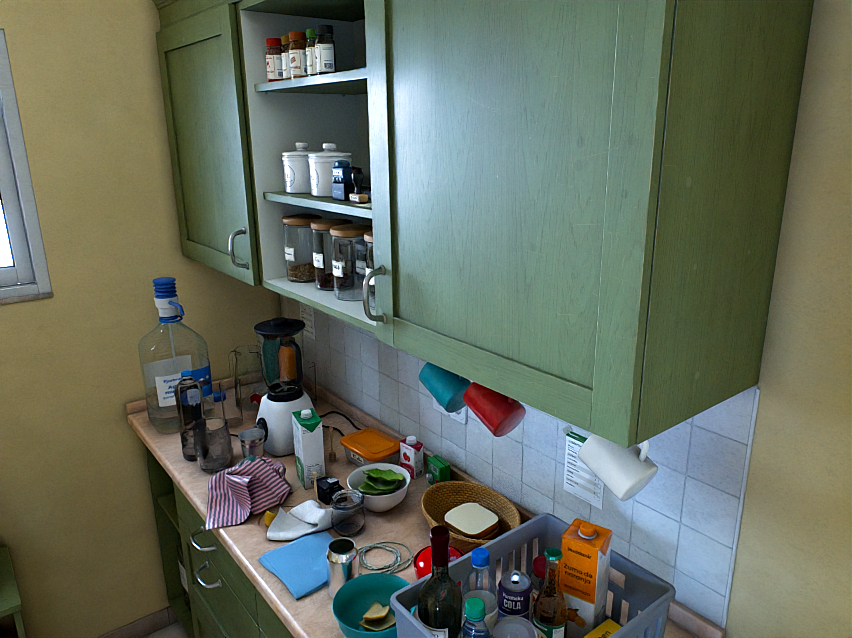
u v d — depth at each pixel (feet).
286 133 5.478
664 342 2.724
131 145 6.625
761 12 2.631
